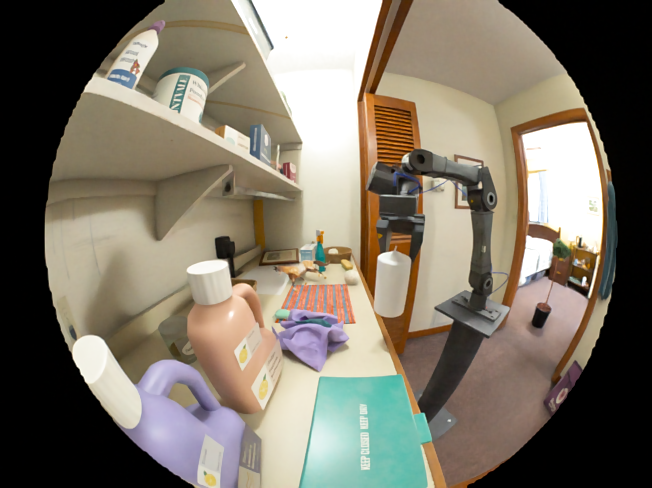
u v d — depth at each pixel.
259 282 0.768
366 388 0.168
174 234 0.512
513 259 1.132
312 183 1.230
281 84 1.097
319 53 0.878
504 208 1.238
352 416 0.129
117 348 0.151
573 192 1.070
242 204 1.090
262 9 0.382
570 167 1.009
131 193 0.292
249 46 0.278
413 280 1.124
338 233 1.285
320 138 1.178
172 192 0.399
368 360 0.333
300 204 1.254
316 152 1.195
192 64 0.262
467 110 1.099
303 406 0.218
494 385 0.614
